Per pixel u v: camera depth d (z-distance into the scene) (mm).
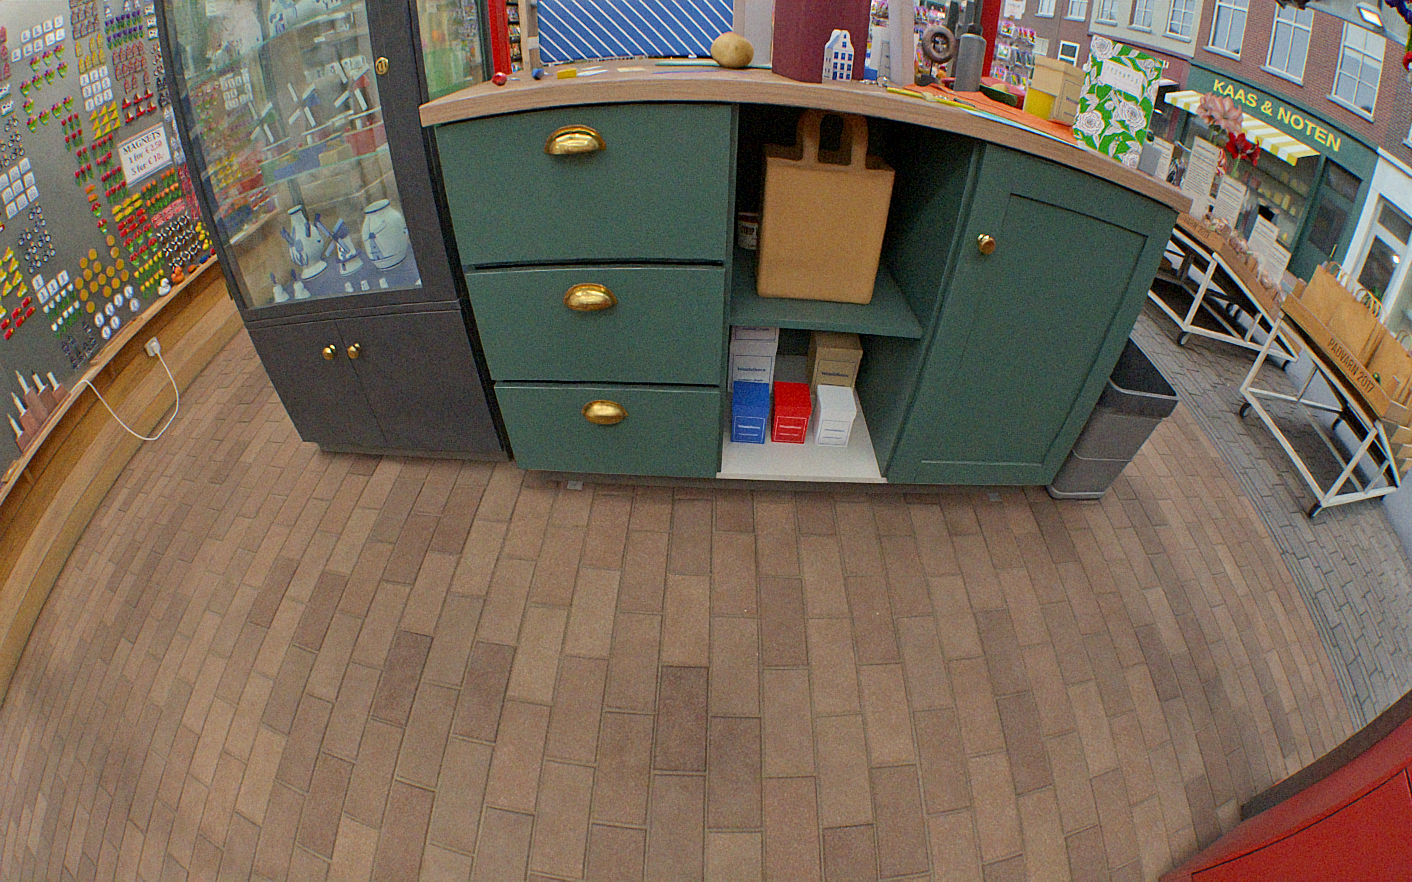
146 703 648
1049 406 988
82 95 585
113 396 1126
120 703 610
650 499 1253
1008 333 875
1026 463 1106
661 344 925
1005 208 707
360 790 695
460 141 667
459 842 669
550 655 953
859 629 1008
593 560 1121
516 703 873
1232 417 1612
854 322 931
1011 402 987
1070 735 790
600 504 1237
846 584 1091
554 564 1109
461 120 701
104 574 852
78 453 928
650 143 684
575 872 662
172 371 1490
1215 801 579
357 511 1177
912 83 790
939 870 649
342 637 919
